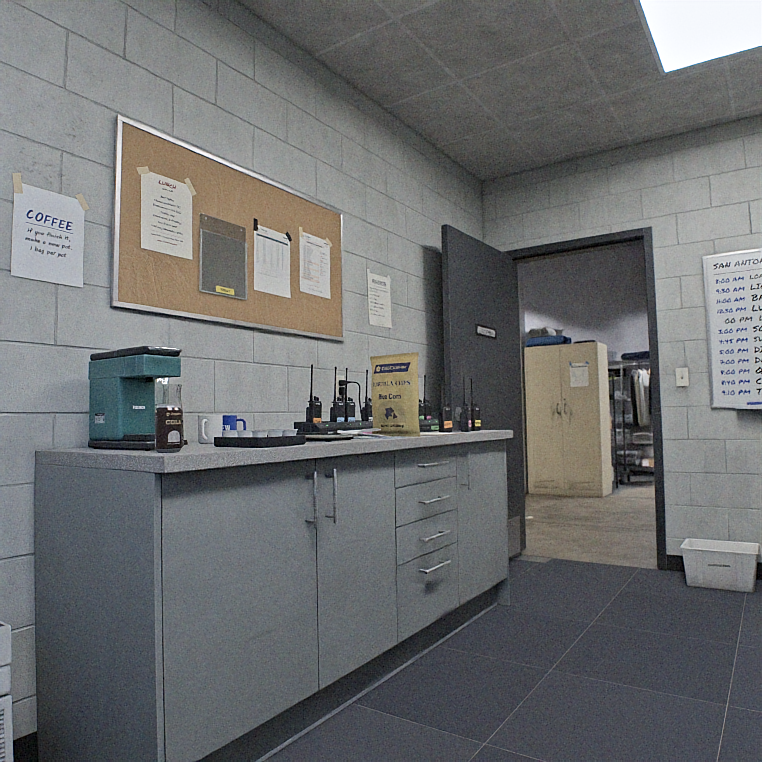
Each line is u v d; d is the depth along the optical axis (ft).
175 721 4.487
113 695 4.679
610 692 6.710
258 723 5.192
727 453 11.385
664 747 5.518
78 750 4.957
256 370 8.014
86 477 4.999
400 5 8.168
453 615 8.758
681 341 11.937
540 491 23.933
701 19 8.411
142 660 4.473
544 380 24.009
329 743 5.783
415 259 11.714
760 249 11.140
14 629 5.286
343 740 5.836
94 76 6.206
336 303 9.469
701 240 11.792
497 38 8.940
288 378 8.529
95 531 4.893
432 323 12.159
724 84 10.187
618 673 7.205
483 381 12.437
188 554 4.688
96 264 6.159
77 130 6.031
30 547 5.456
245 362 7.855
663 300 12.160
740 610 9.304
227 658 4.950
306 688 5.736
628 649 7.942
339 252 9.599
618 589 10.711
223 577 4.968
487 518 9.401
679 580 11.139
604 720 6.083
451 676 7.280
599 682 6.979
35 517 5.482
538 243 13.725
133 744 4.511
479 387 12.273
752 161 11.314
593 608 9.703
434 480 8.103
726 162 11.574
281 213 8.501
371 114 10.662
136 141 6.564
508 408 13.392
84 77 6.110
